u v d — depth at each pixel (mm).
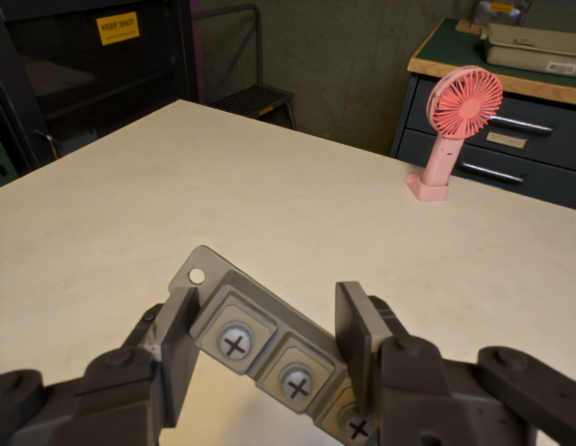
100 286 431
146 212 541
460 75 488
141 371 70
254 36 1611
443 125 524
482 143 899
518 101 816
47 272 442
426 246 527
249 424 326
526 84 771
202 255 120
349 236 532
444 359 81
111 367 71
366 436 95
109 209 540
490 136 881
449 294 461
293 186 620
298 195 601
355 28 1414
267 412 336
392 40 1382
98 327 390
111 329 389
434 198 612
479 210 606
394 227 555
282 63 1626
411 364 71
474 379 74
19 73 647
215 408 335
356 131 1658
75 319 395
